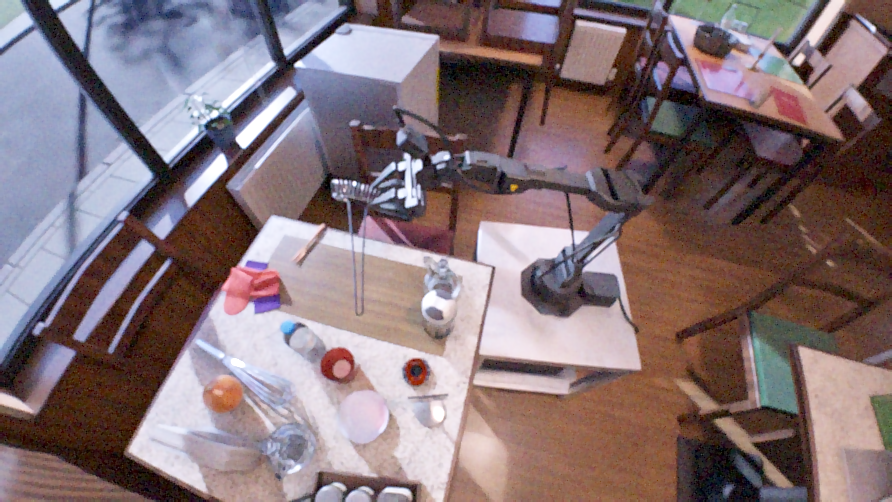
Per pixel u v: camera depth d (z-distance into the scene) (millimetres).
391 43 1337
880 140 1722
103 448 968
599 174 611
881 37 1430
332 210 1923
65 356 823
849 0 1545
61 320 656
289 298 793
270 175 1423
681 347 1462
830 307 1564
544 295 931
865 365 680
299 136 1552
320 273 834
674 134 1643
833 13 1664
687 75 2032
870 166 1884
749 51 1709
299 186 1663
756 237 1837
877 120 1190
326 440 621
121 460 946
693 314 1557
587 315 931
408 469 596
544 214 1915
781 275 1684
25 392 753
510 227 1110
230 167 1290
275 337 738
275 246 883
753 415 1279
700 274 1688
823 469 559
